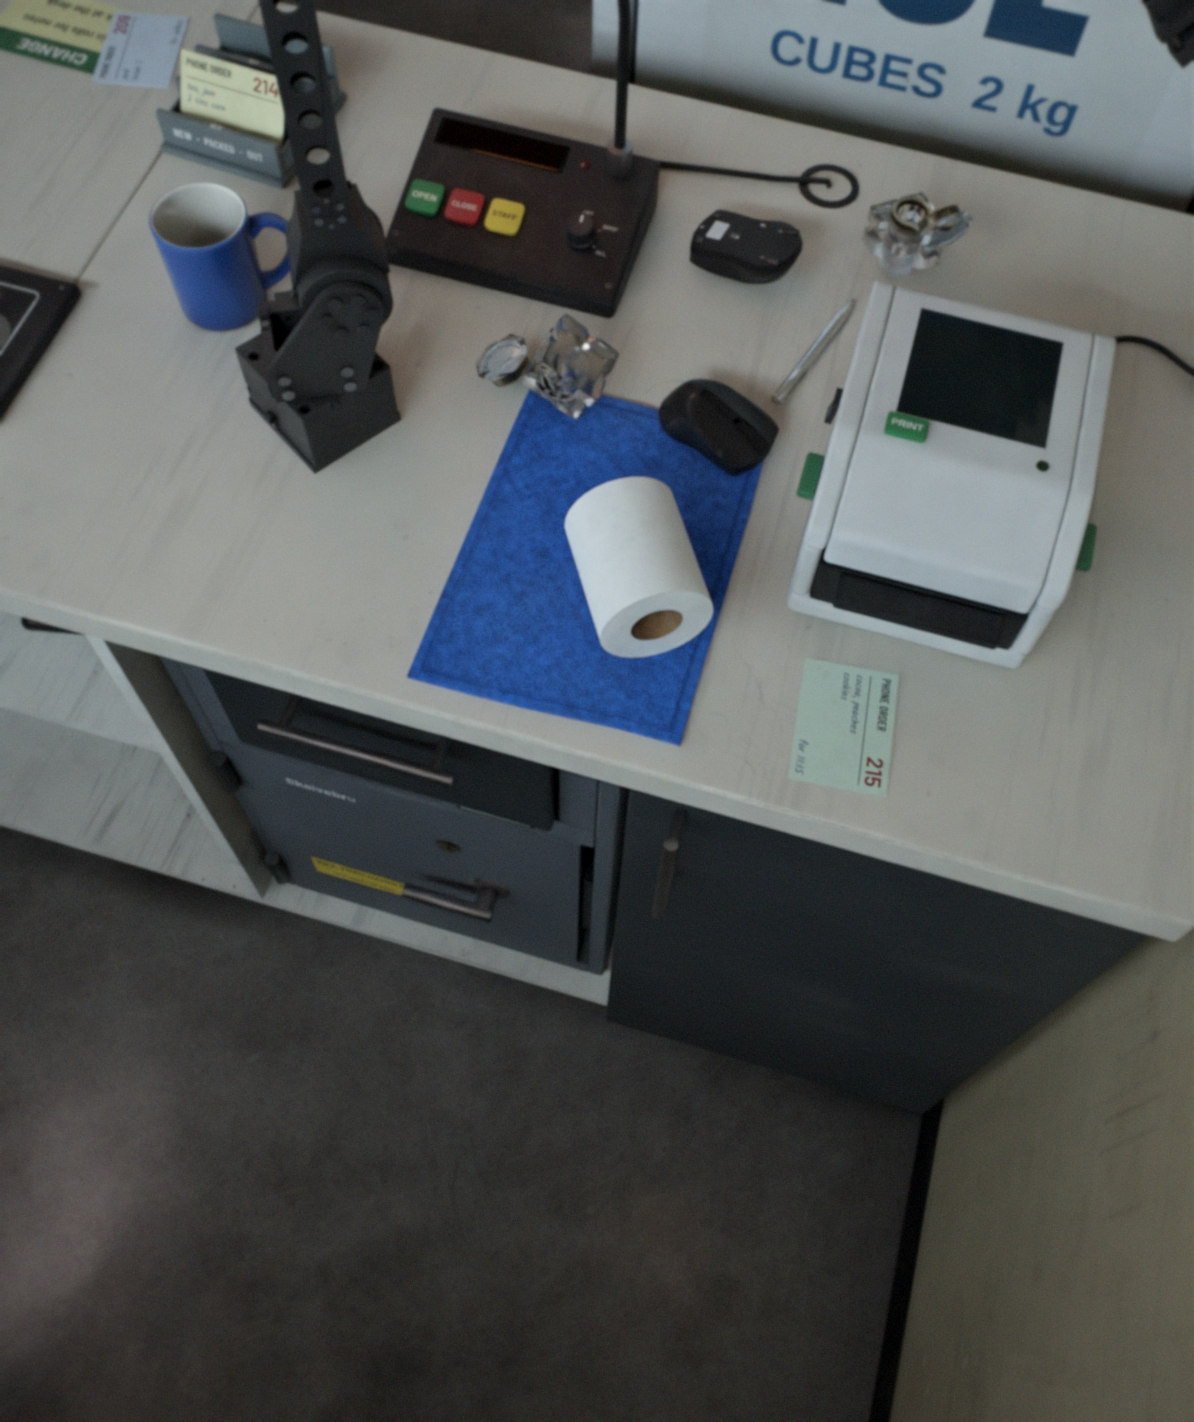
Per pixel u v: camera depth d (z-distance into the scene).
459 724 0.990
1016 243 1.239
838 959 1.260
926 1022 1.348
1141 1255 0.928
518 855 1.402
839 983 1.320
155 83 1.284
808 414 1.133
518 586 1.035
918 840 0.956
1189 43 0.880
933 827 0.961
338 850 1.563
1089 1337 0.982
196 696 1.277
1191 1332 0.820
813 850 1.056
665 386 1.140
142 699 1.248
